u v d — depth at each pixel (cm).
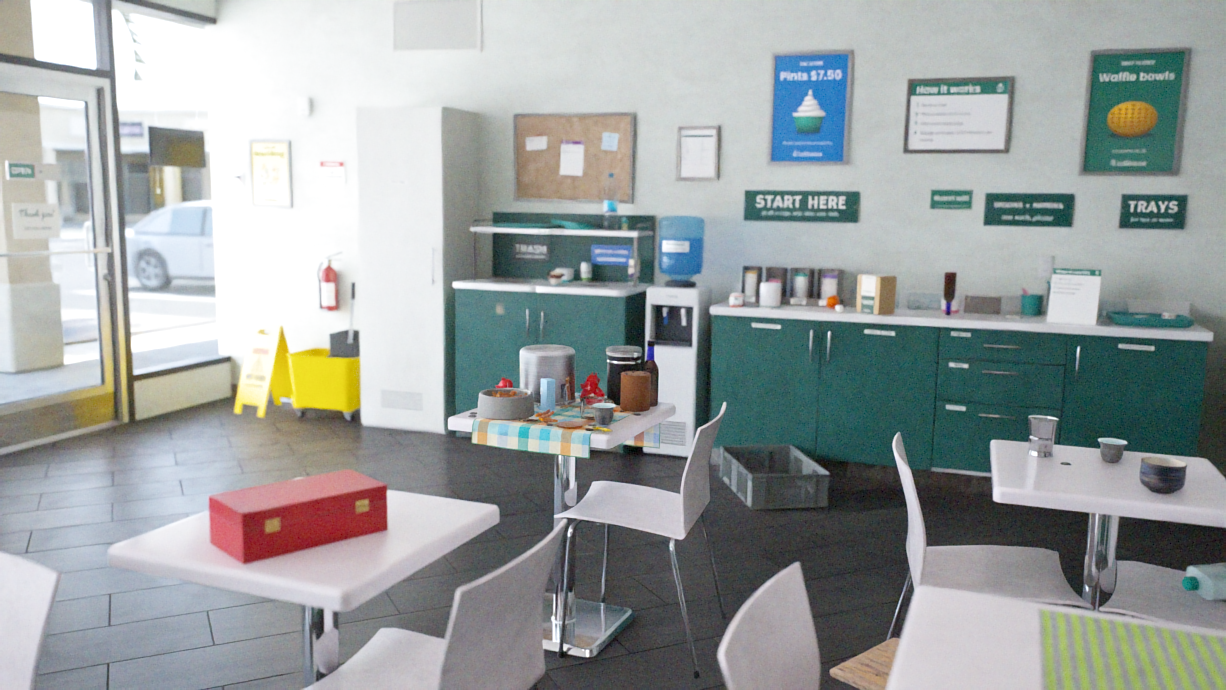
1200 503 246.1
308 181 695.2
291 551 200.1
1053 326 495.4
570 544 322.2
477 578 393.7
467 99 648.0
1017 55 539.9
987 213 553.6
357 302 695.1
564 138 628.2
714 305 559.0
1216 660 160.0
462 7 639.9
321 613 217.2
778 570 408.1
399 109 611.4
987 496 518.5
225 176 717.1
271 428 639.4
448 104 652.9
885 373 527.2
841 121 572.8
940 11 549.4
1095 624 172.4
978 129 549.8
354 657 226.1
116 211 631.1
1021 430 508.9
